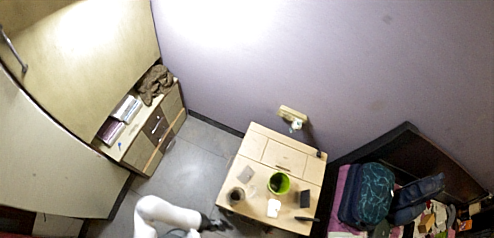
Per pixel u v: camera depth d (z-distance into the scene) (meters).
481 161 0.665
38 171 0.371
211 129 1.618
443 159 0.784
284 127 1.264
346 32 0.579
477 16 0.237
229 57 0.895
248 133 1.061
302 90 0.913
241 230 1.270
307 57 0.739
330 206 1.120
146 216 0.419
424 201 0.800
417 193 0.832
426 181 0.816
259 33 0.721
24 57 0.222
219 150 1.544
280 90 0.972
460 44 0.363
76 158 0.609
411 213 0.828
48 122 0.407
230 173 0.928
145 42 0.830
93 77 0.588
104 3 0.460
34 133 0.340
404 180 1.118
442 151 0.751
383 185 0.847
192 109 1.537
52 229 0.537
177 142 1.488
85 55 0.497
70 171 0.577
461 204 1.092
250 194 0.898
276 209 0.879
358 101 0.825
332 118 1.004
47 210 0.410
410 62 0.546
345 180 1.143
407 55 0.532
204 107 1.429
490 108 0.416
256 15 0.653
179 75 1.177
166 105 1.162
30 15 0.180
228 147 1.575
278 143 1.074
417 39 0.463
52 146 0.446
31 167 0.330
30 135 0.320
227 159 1.522
